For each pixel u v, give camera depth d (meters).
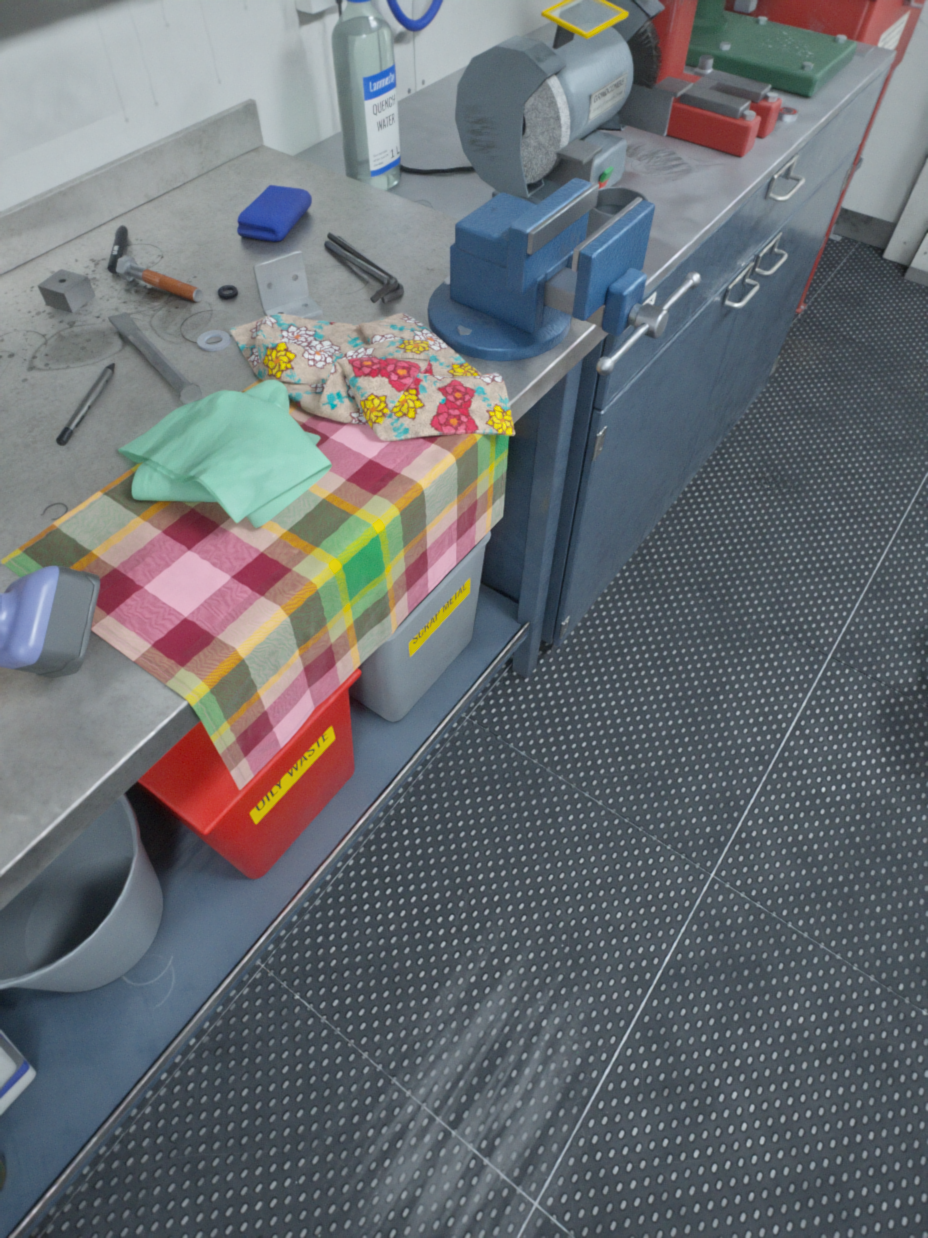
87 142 1.009
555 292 0.847
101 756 0.595
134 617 0.670
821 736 1.650
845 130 1.565
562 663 1.750
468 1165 1.202
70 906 1.241
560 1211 1.170
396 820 1.528
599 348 1.102
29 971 1.168
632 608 1.844
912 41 2.403
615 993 1.349
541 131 1.037
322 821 1.333
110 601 0.680
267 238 1.033
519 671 1.717
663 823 1.531
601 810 1.546
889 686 1.726
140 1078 1.106
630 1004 1.339
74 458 0.789
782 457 2.161
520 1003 1.338
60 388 0.854
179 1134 1.221
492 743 1.630
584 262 0.751
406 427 0.804
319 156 1.279
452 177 1.241
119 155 1.051
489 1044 1.300
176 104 1.082
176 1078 1.266
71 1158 1.050
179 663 0.643
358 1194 1.179
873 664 1.759
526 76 0.988
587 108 1.070
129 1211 1.164
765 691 1.713
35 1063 1.115
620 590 1.875
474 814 1.537
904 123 2.549
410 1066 1.280
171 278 0.952
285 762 1.104
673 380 1.418
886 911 1.437
